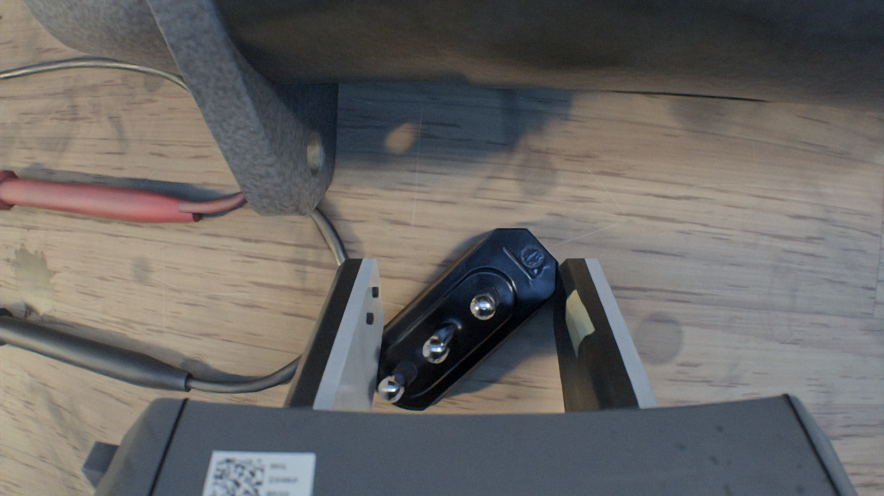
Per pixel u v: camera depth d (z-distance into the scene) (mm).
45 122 163
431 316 130
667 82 94
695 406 68
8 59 166
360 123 149
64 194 150
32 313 164
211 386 149
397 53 92
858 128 133
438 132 147
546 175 144
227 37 87
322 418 68
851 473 133
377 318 131
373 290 124
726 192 139
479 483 60
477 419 68
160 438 64
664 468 60
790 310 136
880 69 76
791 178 136
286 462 62
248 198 121
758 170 137
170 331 156
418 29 85
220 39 86
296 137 121
